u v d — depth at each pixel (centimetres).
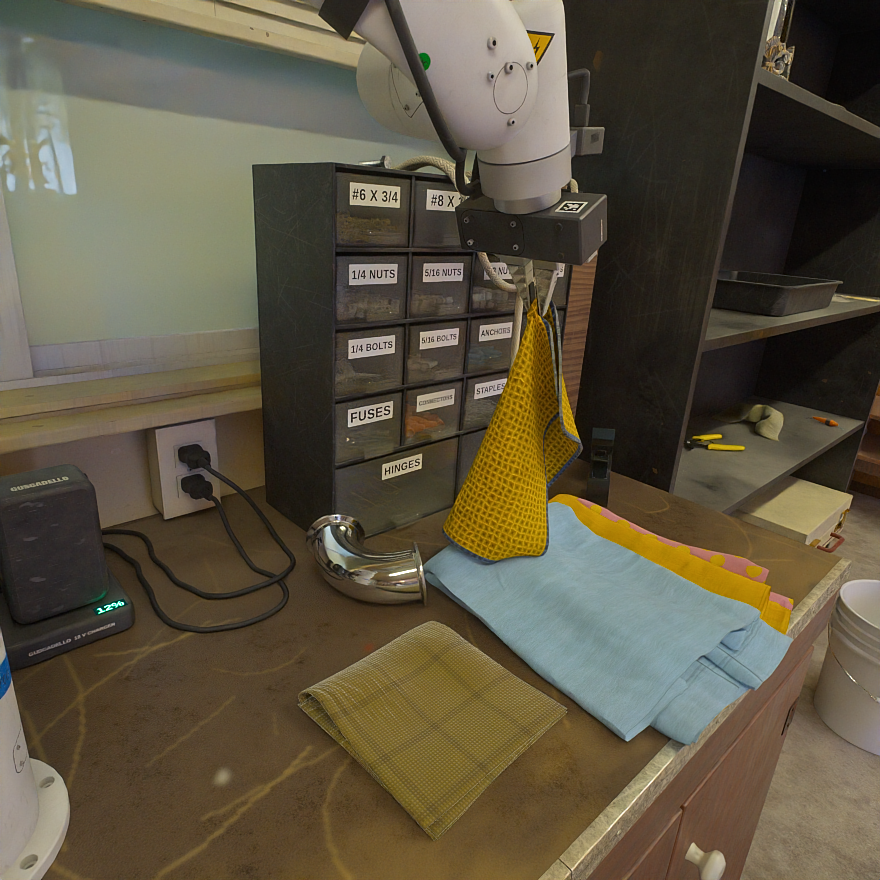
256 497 82.4
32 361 71.9
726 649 55.0
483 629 58.8
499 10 34.6
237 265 86.1
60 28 65.6
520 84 37.2
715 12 78.3
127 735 44.9
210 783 41.6
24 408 63.6
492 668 52.3
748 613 57.8
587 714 49.4
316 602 61.3
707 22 79.2
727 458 144.2
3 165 65.7
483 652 55.7
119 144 72.3
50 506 49.5
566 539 70.2
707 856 59.2
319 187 58.7
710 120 81.2
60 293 72.6
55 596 51.8
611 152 92.2
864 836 139.8
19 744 35.3
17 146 66.0
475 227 54.6
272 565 67.1
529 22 41.3
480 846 38.5
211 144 79.2
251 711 47.7
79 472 52.7
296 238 63.4
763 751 73.4
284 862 36.9
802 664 74.5
